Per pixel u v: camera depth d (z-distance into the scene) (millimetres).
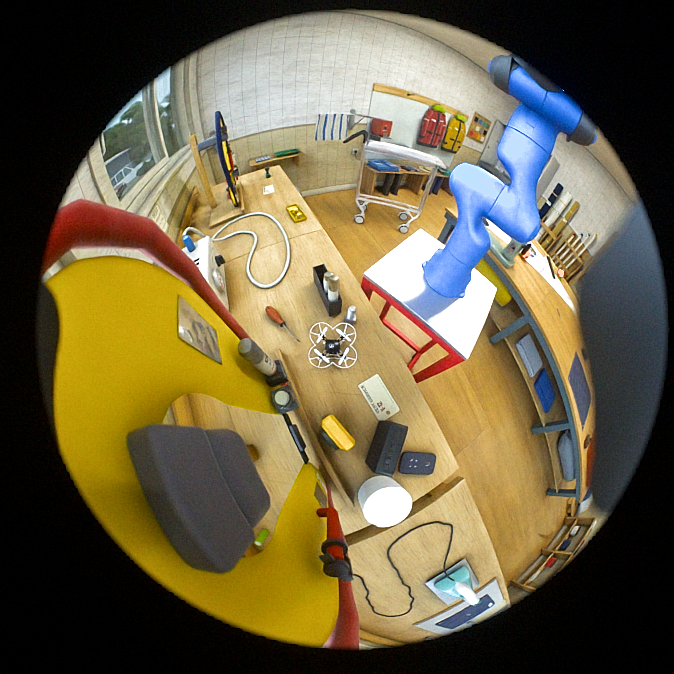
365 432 432
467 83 799
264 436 386
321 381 474
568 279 2246
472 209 345
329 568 70
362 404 460
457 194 351
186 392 96
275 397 291
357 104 1246
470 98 1092
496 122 1468
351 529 316
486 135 1837
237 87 555
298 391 457
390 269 610
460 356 526
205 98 472
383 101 1245
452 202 2720
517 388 1423
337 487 342
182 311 115
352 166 2110
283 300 557
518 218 273
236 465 73
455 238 444
